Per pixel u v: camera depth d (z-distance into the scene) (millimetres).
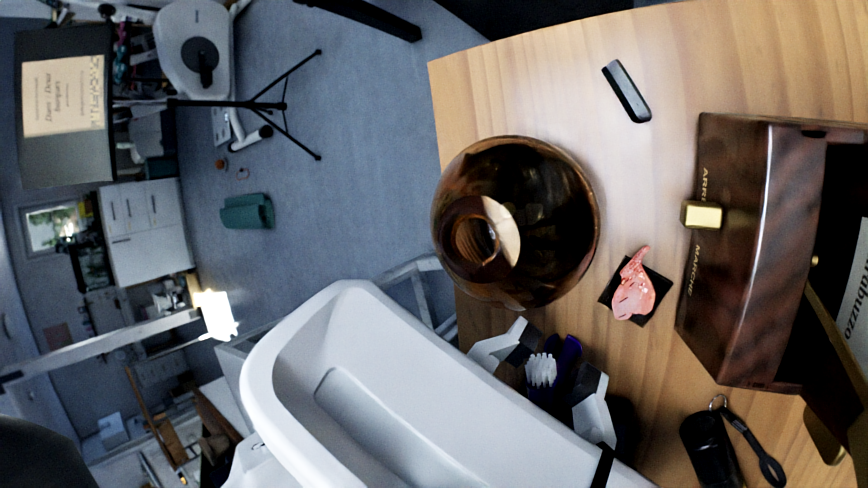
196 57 1376
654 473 148
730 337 77
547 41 153
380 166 1203
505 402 106
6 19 2345
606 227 154
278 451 78
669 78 122
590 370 135
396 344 117
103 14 995
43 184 657
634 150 139
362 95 1193
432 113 1032
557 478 85
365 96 1185
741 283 76
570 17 420
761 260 68
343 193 1349
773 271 66
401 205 1178
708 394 127
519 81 167
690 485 133
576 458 92
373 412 97
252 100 1201
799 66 81
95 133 728
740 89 102
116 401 3764
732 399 119
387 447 88
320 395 97
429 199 1102
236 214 1823
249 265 2050
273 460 355
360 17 791
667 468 142
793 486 90
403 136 1117
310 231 1539
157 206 2565
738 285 77
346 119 1264
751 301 71
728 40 100
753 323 71
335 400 97
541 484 83
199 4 1351
